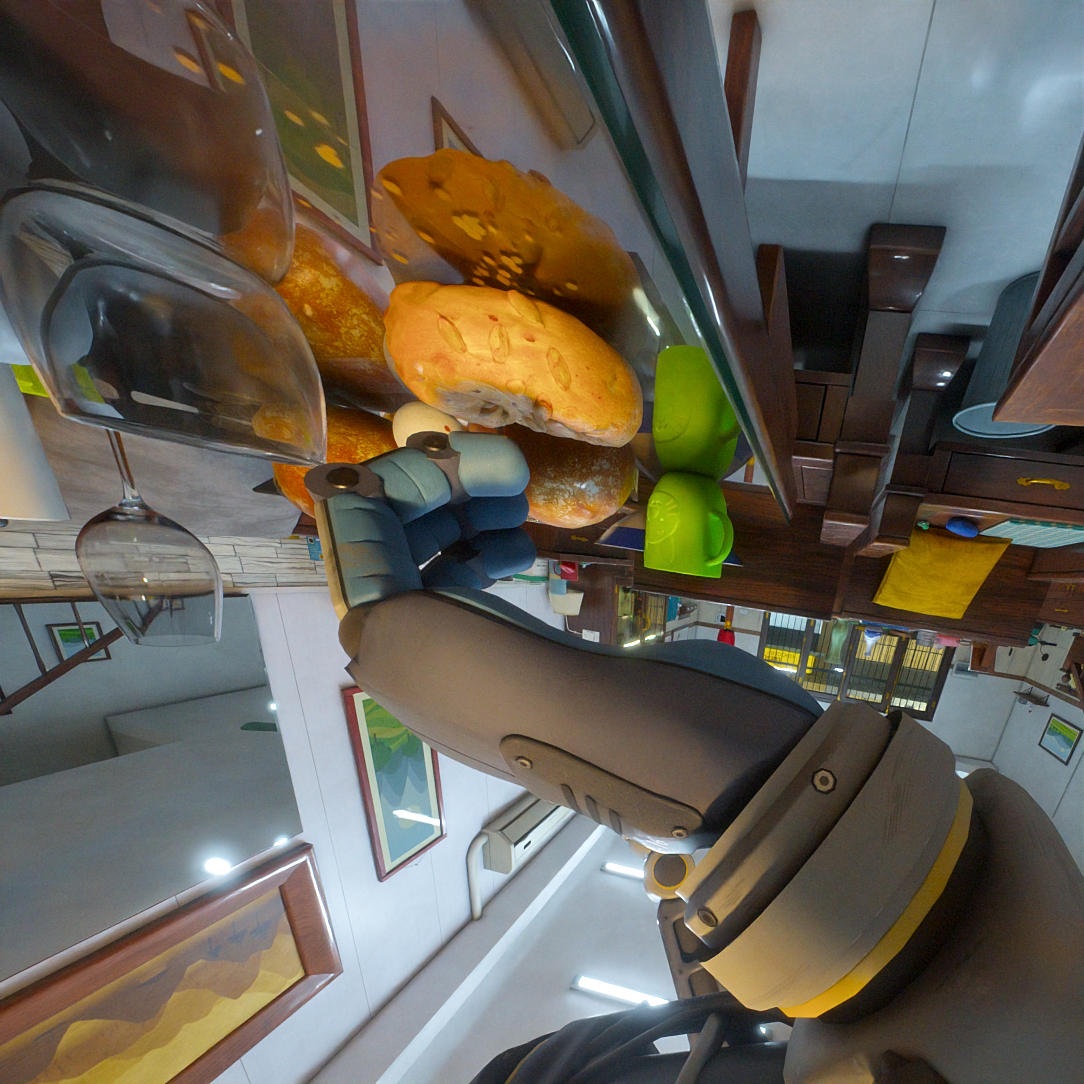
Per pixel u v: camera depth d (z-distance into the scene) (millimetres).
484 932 2441
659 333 169
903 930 59
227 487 834
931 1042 56
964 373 1224
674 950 510
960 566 1522
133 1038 1163
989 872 64
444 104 90
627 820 78
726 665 74
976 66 521
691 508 365
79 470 688
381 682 71
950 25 487
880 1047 60
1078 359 414
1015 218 715
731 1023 151
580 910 2961
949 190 684
